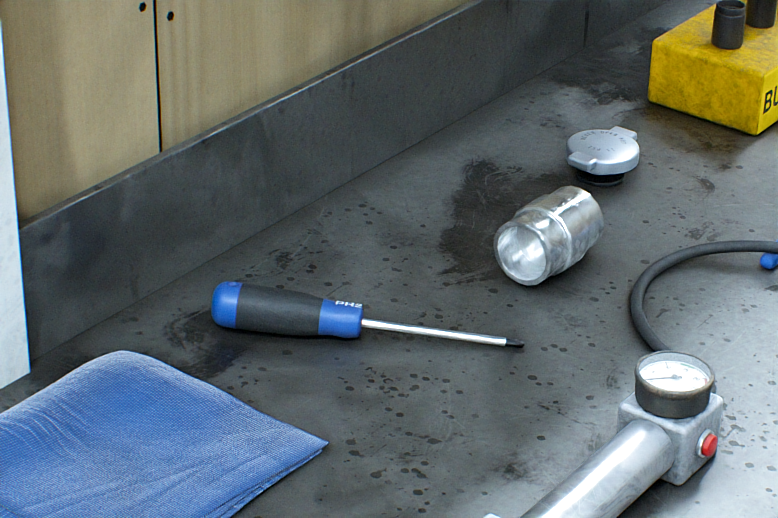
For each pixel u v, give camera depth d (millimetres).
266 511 1175
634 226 1516
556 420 1280
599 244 1488
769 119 1677
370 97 1535
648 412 1216
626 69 1772
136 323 1346
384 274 1427
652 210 1541
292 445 1223
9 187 1215
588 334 1374
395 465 1224
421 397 1292
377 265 1437
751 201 1566
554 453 1247
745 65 1648
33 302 1279
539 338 1365
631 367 1341
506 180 1568
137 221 1343
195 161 1375
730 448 1266
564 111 1687
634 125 1672
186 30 1371
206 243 1416
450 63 1618
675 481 1222
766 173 1610
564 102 1702
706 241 1503
